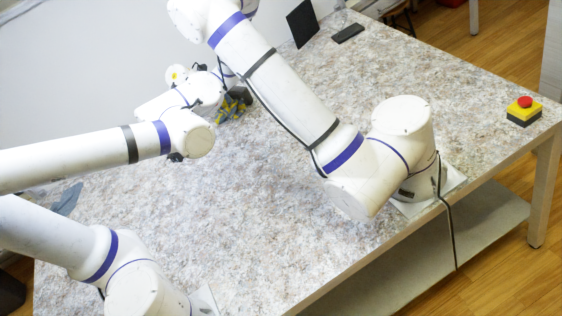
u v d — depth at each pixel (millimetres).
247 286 1237
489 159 1222
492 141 1261
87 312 1405
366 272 1762
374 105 1566
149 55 1877
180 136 903
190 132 910
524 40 2681
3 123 1767
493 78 1433
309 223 1308
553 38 1599
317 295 1186
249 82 977
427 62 1619
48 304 1500
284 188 1450
